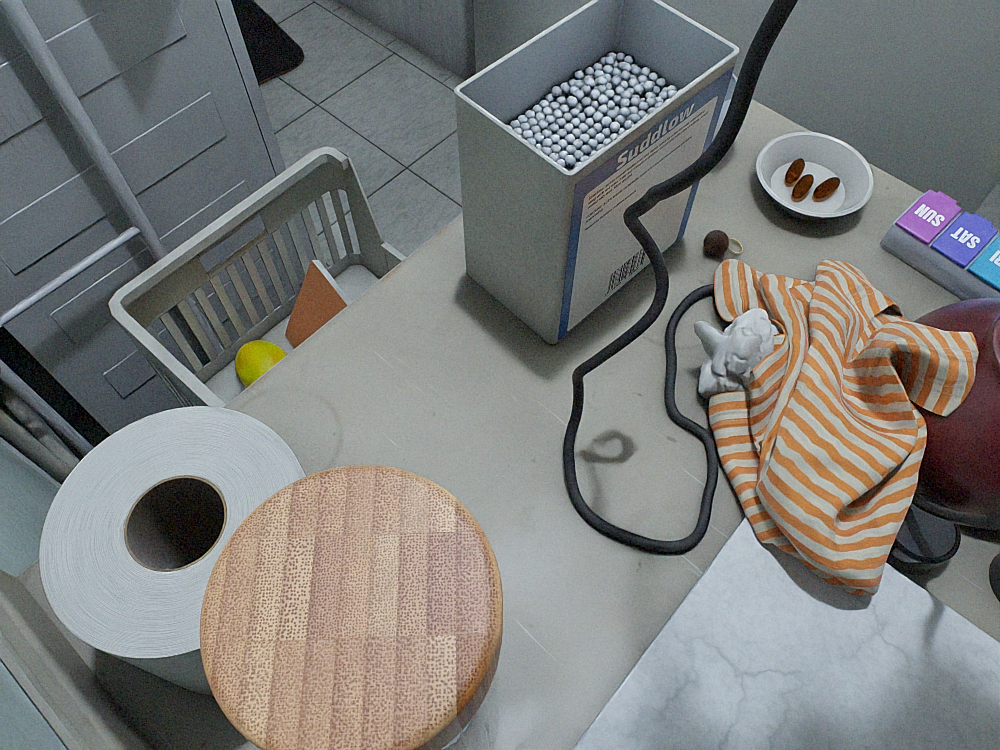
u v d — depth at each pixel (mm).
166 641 309
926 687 387
